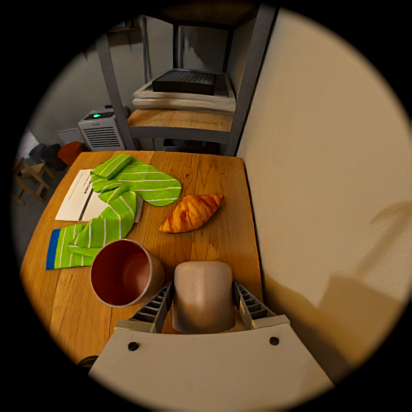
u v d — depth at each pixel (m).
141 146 1.463
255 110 0.316
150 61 0.767
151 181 0.296
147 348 0.060
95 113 0.923
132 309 0.175
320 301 0.113
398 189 0.057
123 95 0.958
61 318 0.136
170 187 0.291
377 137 0.068
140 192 0.276
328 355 0.084
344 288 0.091
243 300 0.130
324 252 0.120
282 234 0.197
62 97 0.794
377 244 0.070
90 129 0.908
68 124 1.043
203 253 0.240
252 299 0.132
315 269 0.128
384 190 0.067
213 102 0.456
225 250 0.248
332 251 0.110
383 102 0.057
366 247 0.078
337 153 0.107
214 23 0.548
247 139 0.379
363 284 0.075
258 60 0.243
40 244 0.182
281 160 0.207
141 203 0.267
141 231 0.241
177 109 0.468
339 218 0.106
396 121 0.052
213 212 0.261
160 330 0.102
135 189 0.277
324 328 0.099
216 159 0.370
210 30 0.624
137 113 0.426
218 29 0.619
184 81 0.408
